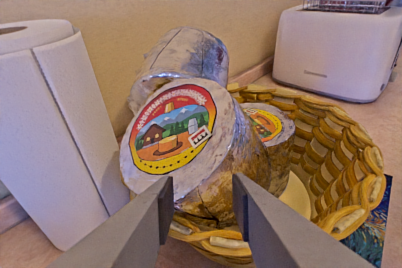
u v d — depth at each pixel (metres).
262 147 0.198
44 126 0.200
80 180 0.241
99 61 0.354
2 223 0.314
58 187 0.231
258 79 0.680
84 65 0.222
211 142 0.158
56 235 0.270
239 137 0.159
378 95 0.522
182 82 0.202
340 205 0.226
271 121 0.293
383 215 0.300
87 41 0.332
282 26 0.568
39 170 0.216
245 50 0.619
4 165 0.210
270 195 0.082
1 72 0.170
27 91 0.183
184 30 0.276
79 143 0.227
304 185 0.328
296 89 0.610
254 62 0.671
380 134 0.435
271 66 0.715
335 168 0.274
